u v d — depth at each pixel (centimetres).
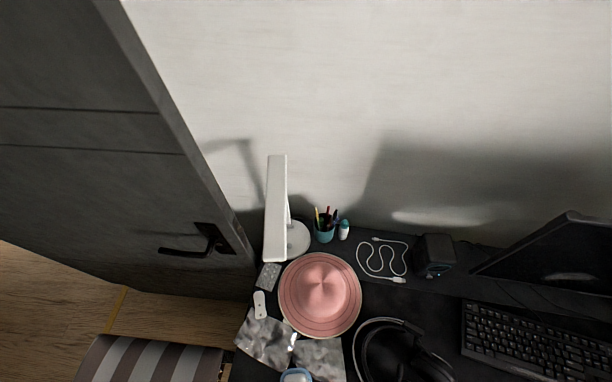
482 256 87.3
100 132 38.1
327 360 72.6
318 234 86.9
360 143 66.4
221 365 104.0
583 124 55.1
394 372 70.9
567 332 72.8
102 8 24.2
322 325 74.8
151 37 48.9
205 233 65.5
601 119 53.6
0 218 73.6
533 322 74.5
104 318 151.3
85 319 151.4
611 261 49.6
